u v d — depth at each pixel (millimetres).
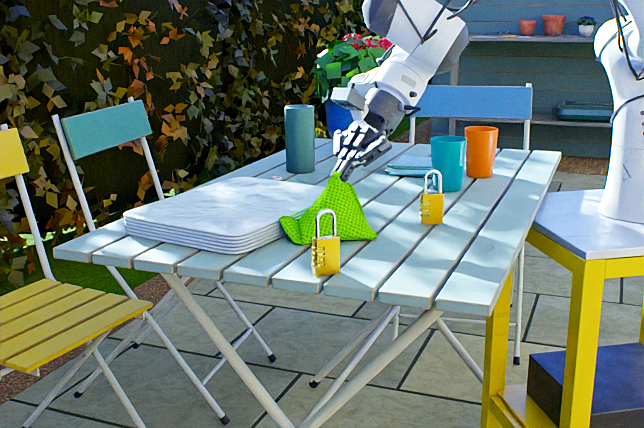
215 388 2228
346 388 1213
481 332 2583
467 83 5715
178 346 2511
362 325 2660
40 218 3328
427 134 6585
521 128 5647
